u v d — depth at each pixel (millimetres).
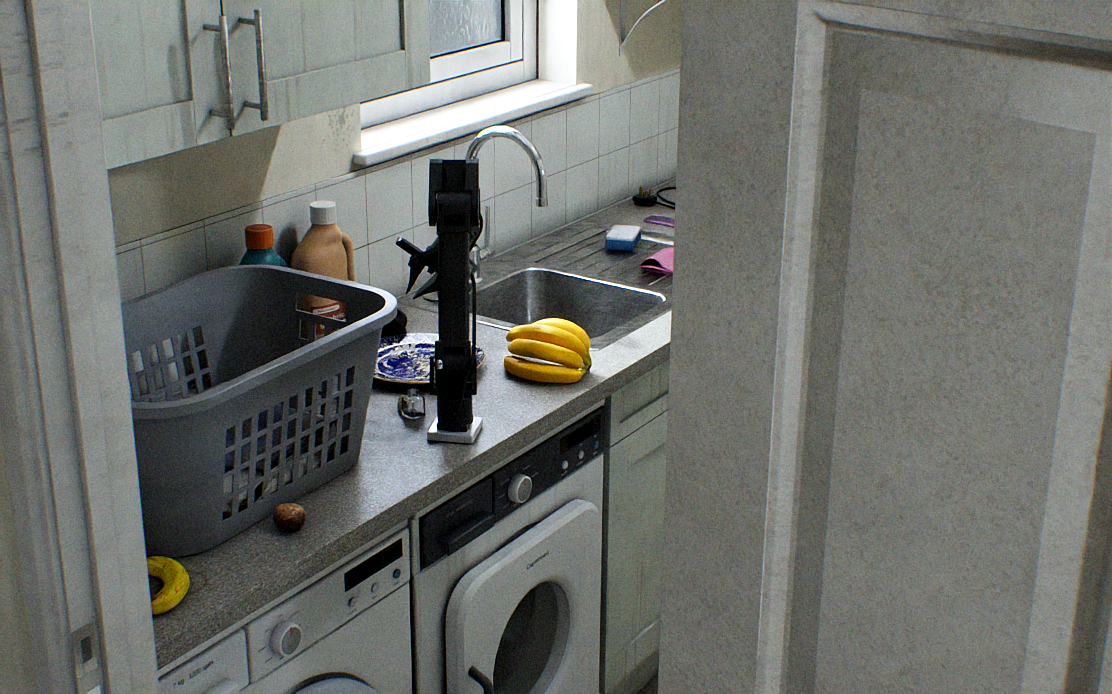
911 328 1003
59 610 1837
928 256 980
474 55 3582
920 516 1035
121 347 1824
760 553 1153
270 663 2299
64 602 1841
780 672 1184
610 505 3095
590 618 3037
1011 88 911
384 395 2815
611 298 3415
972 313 965
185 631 2070
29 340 1717
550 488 2893
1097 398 918
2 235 1676
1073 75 883
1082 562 955
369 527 2366
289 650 2297
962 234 957
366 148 3147
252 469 2289
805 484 1116
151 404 2093
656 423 3190
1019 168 916
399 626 2569
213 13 2295
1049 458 948
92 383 1783
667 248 3592
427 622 2637
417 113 3449
